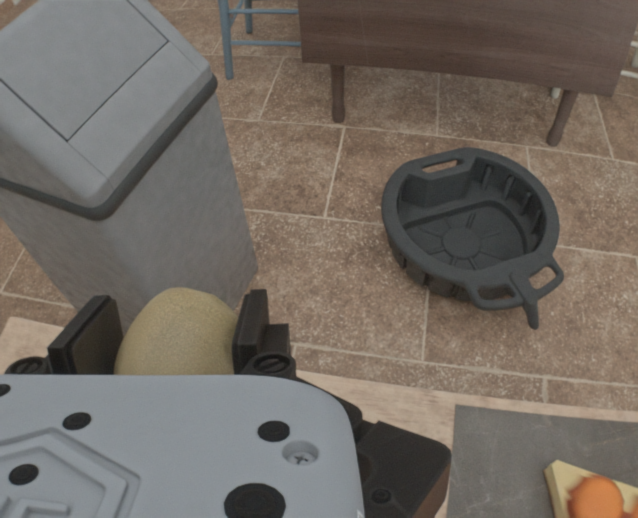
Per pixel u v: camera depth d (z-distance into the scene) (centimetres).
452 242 138.4
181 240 95.3
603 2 106.6
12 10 258.4
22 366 12.7
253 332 13.6
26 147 64.5
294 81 186.5
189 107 83.0
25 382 9.2
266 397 8.7
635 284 127.3
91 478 6.7
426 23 124.8
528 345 120.3
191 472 6.9
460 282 114.6
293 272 137.5
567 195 146.7
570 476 22.1
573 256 134.1
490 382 115.8
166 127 79.5
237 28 212.9
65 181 67.7
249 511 6.2
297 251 141.4
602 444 24.0
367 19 127.5
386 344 123.6
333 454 7.5
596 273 130.4
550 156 156.5
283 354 12.9
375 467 9.9
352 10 126.2
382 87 181.1
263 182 157.3
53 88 66.4
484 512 22.8
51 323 133.2
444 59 132.3
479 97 175.2
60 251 92.3
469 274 114.9
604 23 111.1
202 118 88.5
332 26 131.3
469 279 114.2
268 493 6.6
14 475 6.7
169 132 79.9
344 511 6.5
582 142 159.7
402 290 132.0
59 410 8.3
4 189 80.2
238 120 175.5
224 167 102.0
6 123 62.3
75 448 7.5
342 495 6.7
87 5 71.0
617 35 112.5
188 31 215.2
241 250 122.9
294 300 132.5
